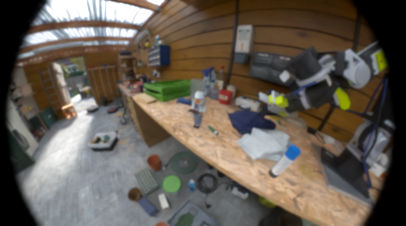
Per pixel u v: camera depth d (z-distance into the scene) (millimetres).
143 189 745
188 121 371
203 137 292
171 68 1154
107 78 2622
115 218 466
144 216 567
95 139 1033
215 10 515
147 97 576
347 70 58
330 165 140
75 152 896
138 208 616
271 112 253
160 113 416
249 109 513
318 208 79
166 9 798
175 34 883
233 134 315
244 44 461
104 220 408
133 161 1092
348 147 113
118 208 553
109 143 1098
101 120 1867
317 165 172
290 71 144
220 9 490
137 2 618
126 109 2403
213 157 224
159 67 1348
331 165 139
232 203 757
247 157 225
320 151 207
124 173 906
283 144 236
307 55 99
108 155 1067
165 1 718
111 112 2198
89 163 849
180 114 421
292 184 143
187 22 720
